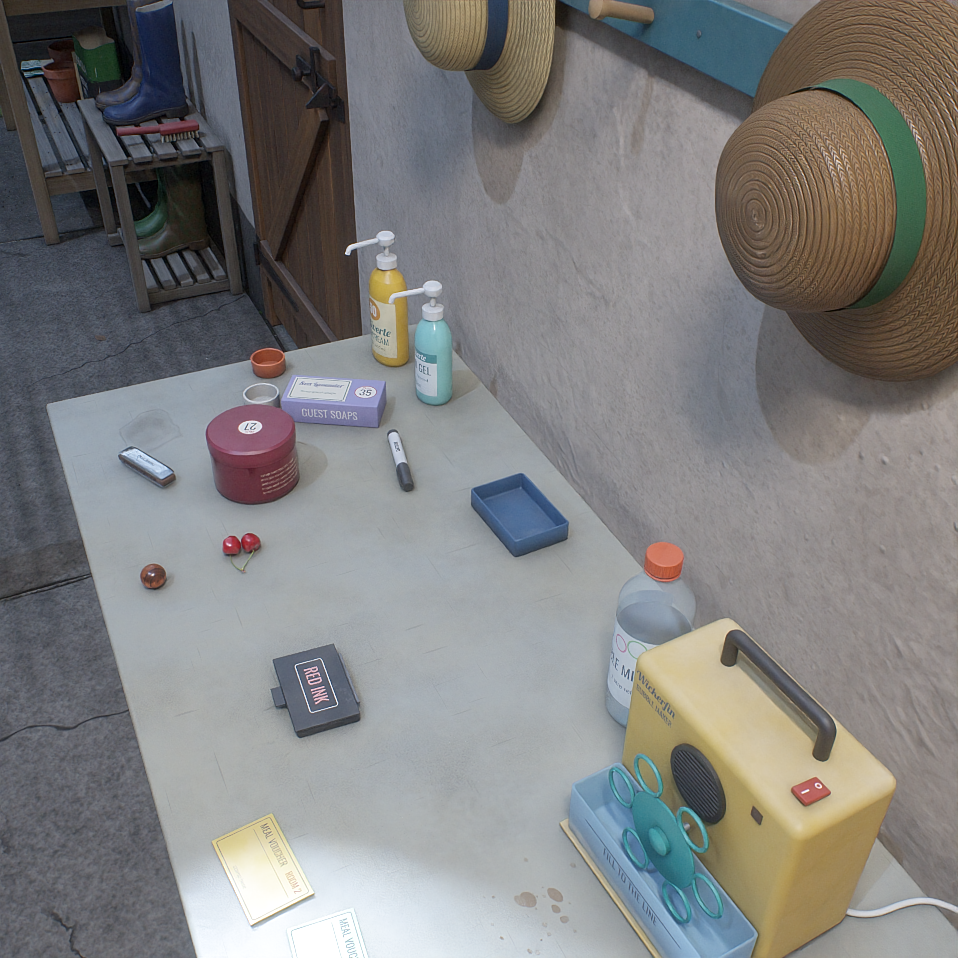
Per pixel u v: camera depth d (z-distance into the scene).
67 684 2.214
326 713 1.198
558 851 1.082
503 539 1.444
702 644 1.002
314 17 2.264
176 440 1.631
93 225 3.956
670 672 0.974
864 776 0.887
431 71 1.748
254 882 1.048
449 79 1.692
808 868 0.887
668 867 0.984
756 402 1.173
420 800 1.128
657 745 1.004
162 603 1.354
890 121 0.819
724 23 1.034
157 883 1.861
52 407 1.696
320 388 1.676
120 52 4.885
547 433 1.692
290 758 1.168
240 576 1.395
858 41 0.861
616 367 1.437
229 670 1.267
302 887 1.044
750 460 1.211
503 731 1.201
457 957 0.993
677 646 1.000
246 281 3.571
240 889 1.042
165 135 3.258
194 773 1.151
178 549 1.435
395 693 1.243
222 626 1.324
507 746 1.185
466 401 1.727
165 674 1.261
